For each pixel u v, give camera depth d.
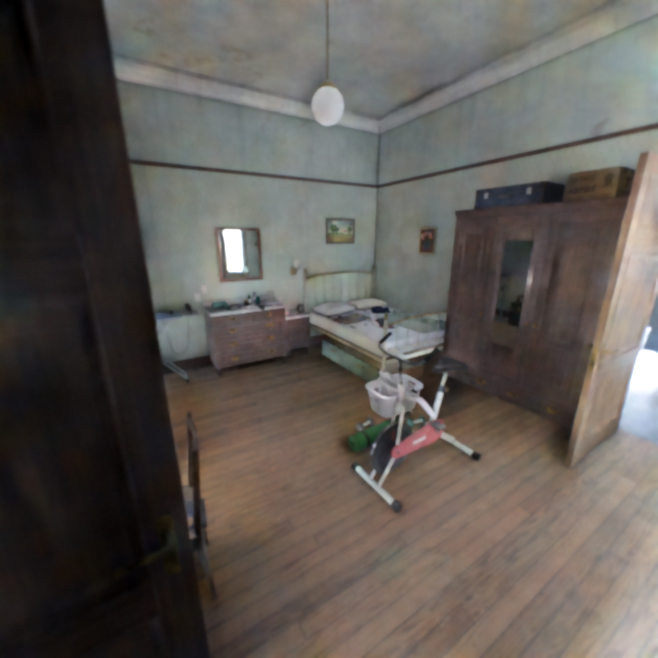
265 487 2.297
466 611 1.530
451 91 3.809
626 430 2.958
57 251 0.603
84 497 0.729
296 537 1.912
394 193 4.976
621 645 1.401
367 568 1.731
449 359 2.488
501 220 3.012
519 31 2.802
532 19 2.648
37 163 0.568
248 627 1.471
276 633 1.448
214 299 4.331
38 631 0.740
